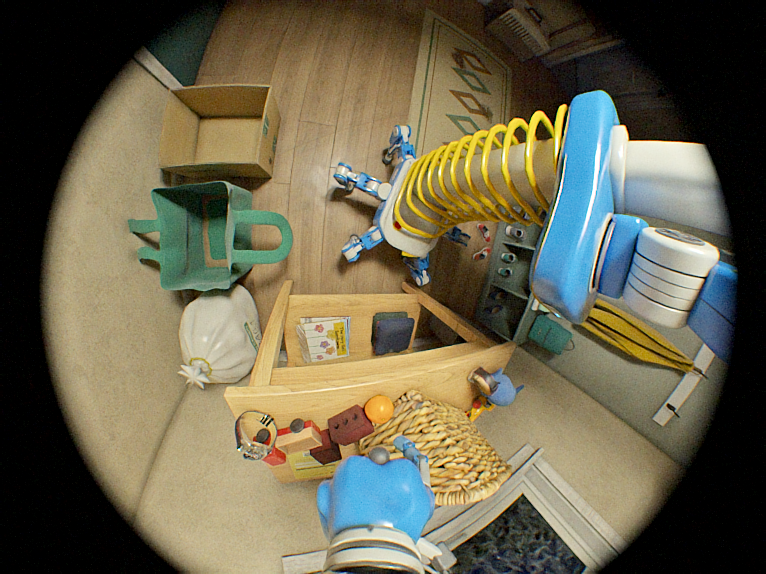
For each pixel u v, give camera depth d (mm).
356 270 1028
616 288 186
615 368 715
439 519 354
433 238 751
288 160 694
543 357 1232
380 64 618
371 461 121
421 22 527
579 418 690
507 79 841
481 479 212
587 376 885
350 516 75
